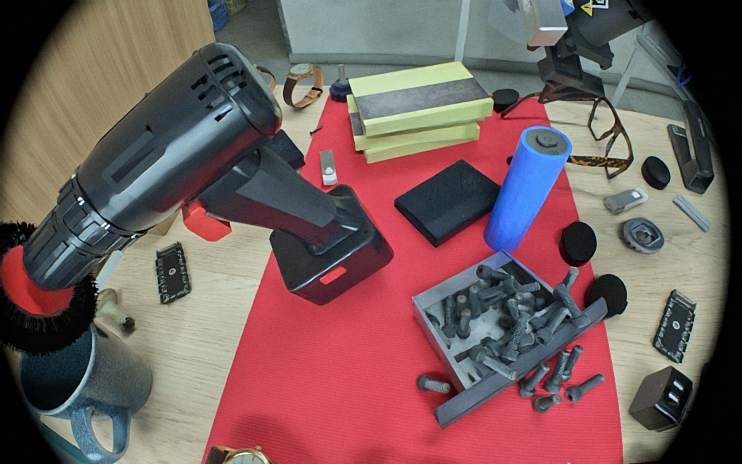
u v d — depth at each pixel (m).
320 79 0.534
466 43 2.129
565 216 0.360
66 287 0.188
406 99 0.397
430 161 0.428
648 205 0.364
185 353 0.310
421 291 0.324
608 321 0.292
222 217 0.205
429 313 0.308
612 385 0.256
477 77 2.186
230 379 0.289
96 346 0.220
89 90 0.306
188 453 0.258
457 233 0.355
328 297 0.311
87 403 0.212
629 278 0.314
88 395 0.210
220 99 0.154
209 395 0.286
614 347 0.277
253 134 0.162
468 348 0.280
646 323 0.285
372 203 0.395
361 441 0.253
